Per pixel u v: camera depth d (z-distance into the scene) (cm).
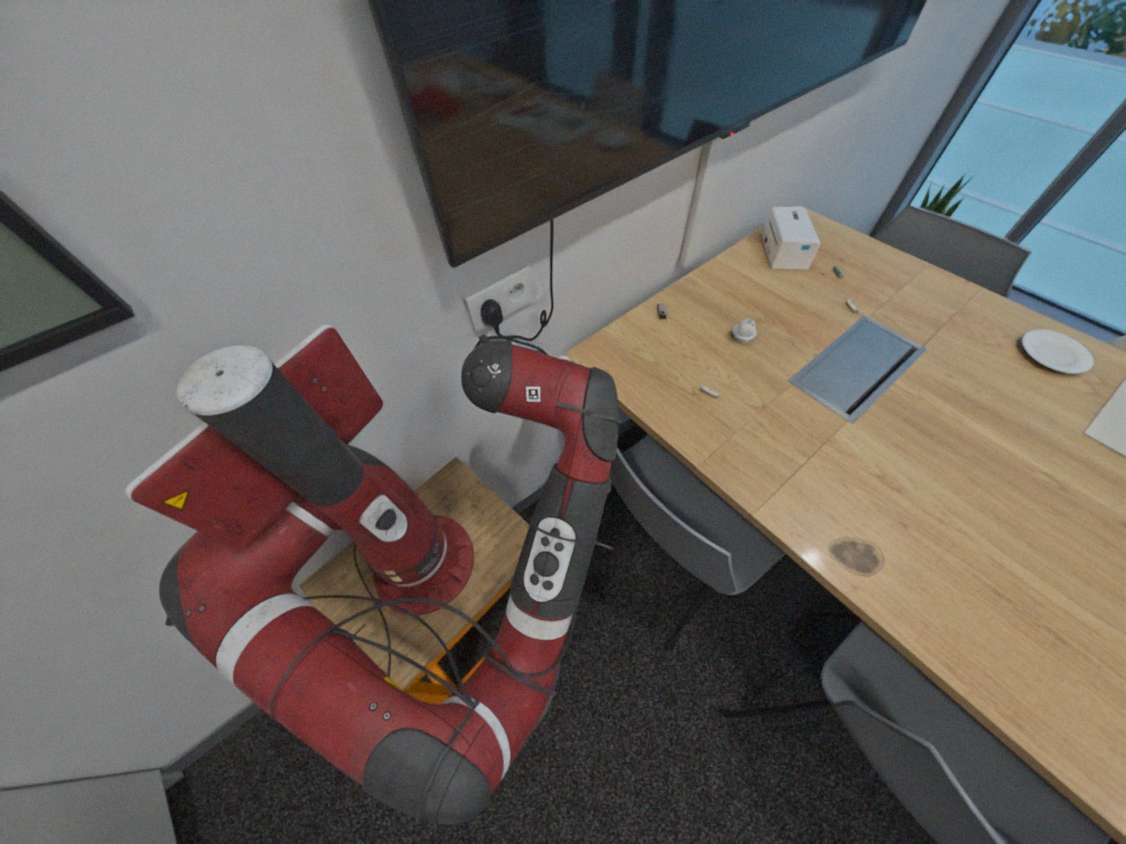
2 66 35.2
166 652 89.6
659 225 106.4
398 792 41.7
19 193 39.8
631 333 109.6
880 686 89.9
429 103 51.3
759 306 113.7
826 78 101.9
